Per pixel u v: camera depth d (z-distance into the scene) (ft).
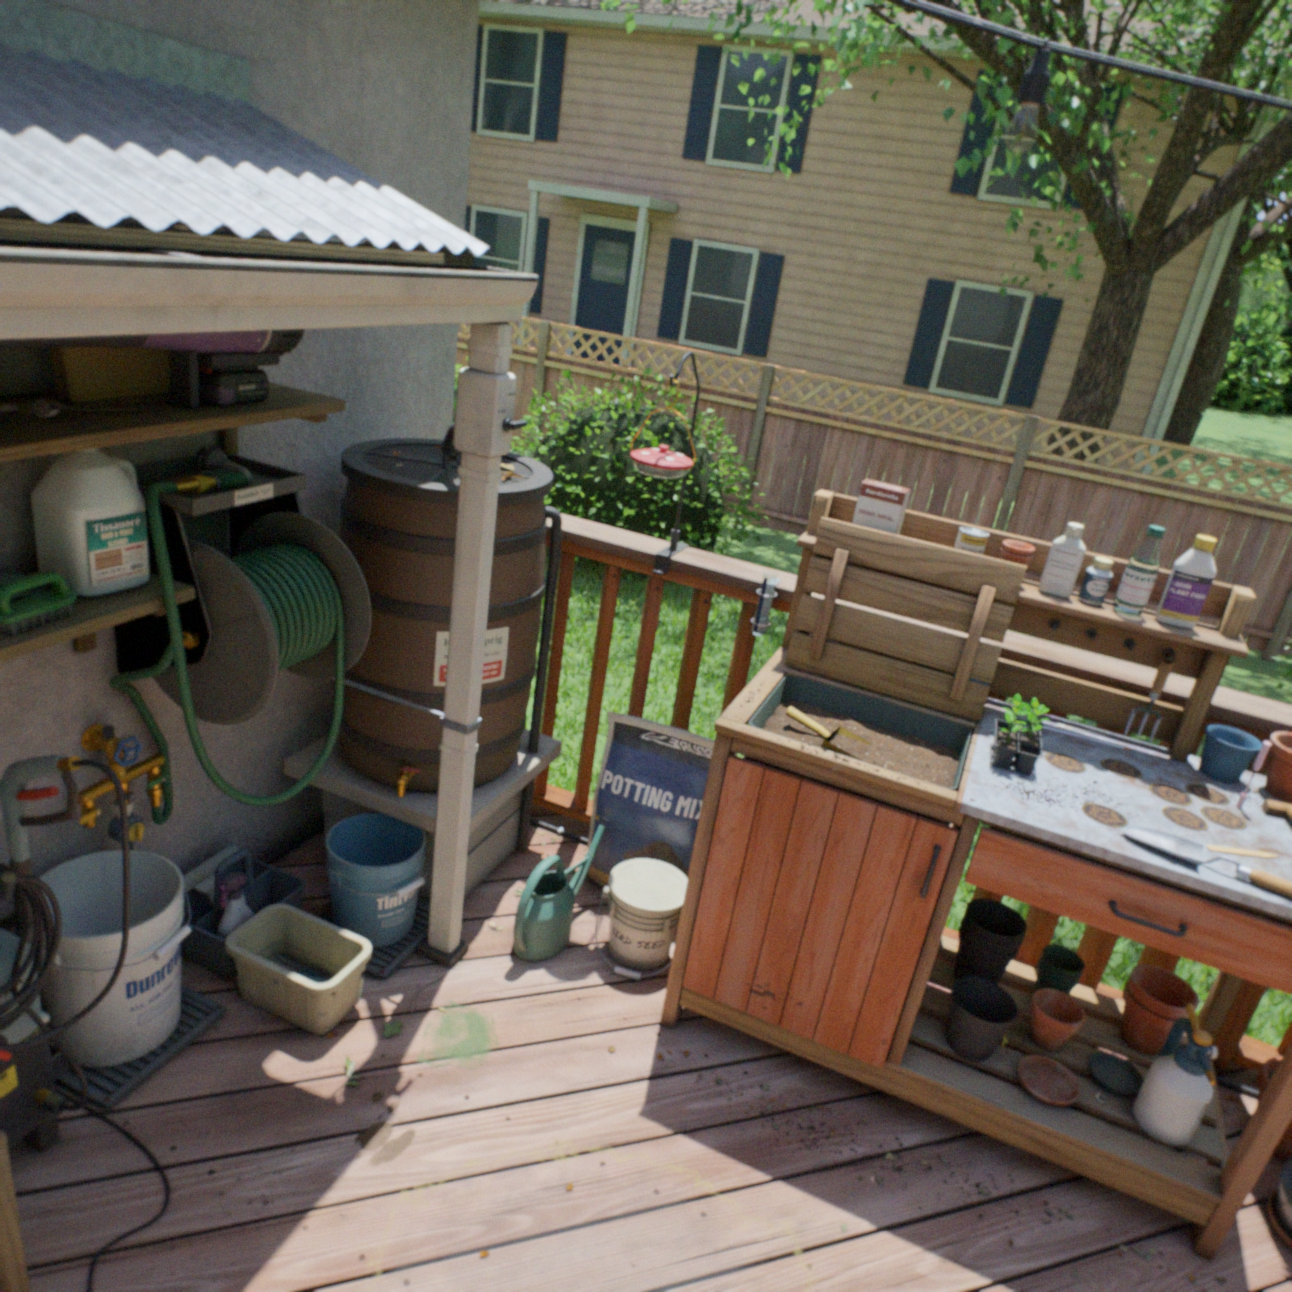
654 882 8.716
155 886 7.341
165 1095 6.864
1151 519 26.215
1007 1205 7.029
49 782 6.841
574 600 22.712
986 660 7.491
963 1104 7.249
